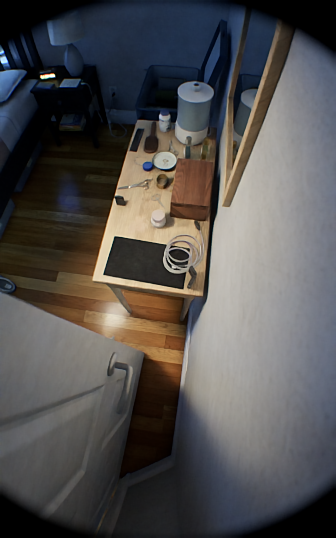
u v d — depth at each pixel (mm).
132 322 1603
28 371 243
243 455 306
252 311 378
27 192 2002
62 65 1770
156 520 746
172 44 1573
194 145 1166
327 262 196
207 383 665
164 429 1374
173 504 821
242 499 270
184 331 1580
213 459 454
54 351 299
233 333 472
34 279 1718
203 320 939
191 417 868
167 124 1158
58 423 347
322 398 172
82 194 1982
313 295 211
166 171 1107
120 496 1013
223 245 721
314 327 202
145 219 1015
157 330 1583
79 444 462
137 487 1101
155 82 1660
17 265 1759
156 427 1378
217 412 497
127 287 1009
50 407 318
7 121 1607
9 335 205
